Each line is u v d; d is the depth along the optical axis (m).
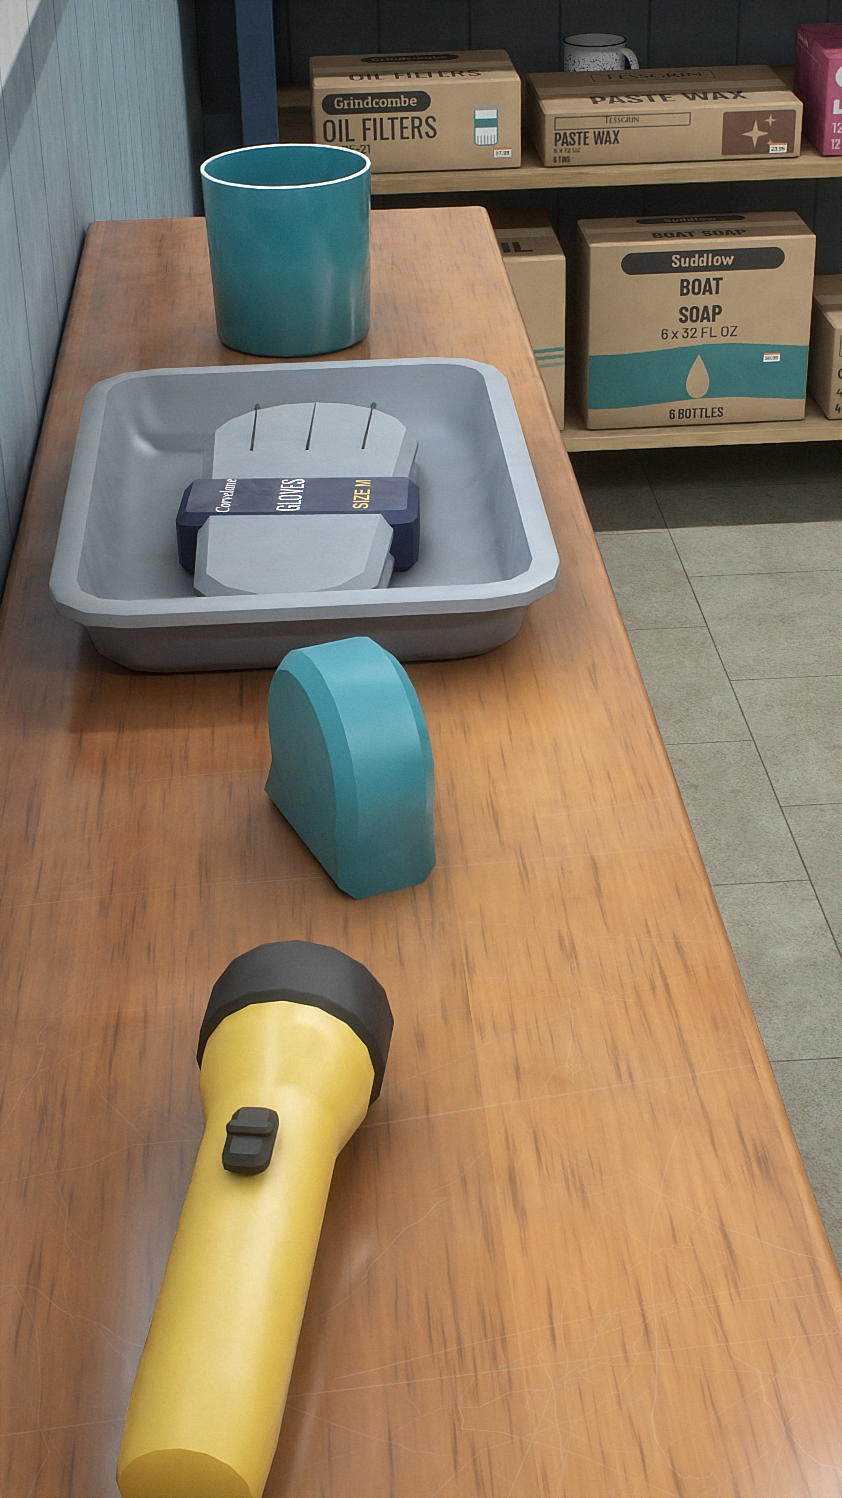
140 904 0.682
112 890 0.689
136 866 0.701
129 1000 0.638
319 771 0.672
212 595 0.815
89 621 0.786
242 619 0.785
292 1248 0.505
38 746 0.771
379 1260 0.542
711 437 3.050
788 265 2.967
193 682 0.810
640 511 3.219
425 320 1.163
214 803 0.734
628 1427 0.493
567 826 0.717
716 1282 0.532
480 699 0.794
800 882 2.350
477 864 0.698
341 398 1.002
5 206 0.975
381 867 0.679
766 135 2.882
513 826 0.718
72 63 1.321
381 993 0.580
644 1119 0.587
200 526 0.869
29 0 1.109
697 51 3.388
